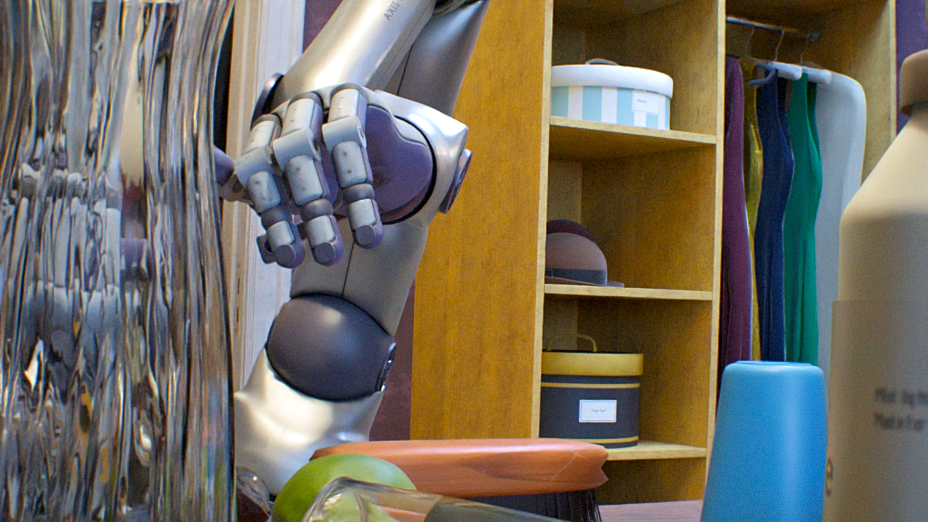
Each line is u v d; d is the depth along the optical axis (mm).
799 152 3442
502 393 2976
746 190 3336
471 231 3132
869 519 202
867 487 203
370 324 1247
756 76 3349
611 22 3495
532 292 2890
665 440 3212
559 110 3061
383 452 738
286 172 675
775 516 669
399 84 1155
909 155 208
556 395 2988
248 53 3232
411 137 786
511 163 2992
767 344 3362
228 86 3415
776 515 669
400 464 737
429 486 745
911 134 212
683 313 3180
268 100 940
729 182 3229
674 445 3138
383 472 564
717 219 3099
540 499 789
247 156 685
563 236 3067
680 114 3226
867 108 3438
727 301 3206
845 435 209
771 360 3336
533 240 2897
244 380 3152
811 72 3406
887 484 200
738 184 3228
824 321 3445
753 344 3275
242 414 1220
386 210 815
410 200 828
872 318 204
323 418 1228
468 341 3119
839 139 3431
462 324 3147
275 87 928
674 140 3074
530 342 2887
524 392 2897
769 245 3378
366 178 676
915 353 198
